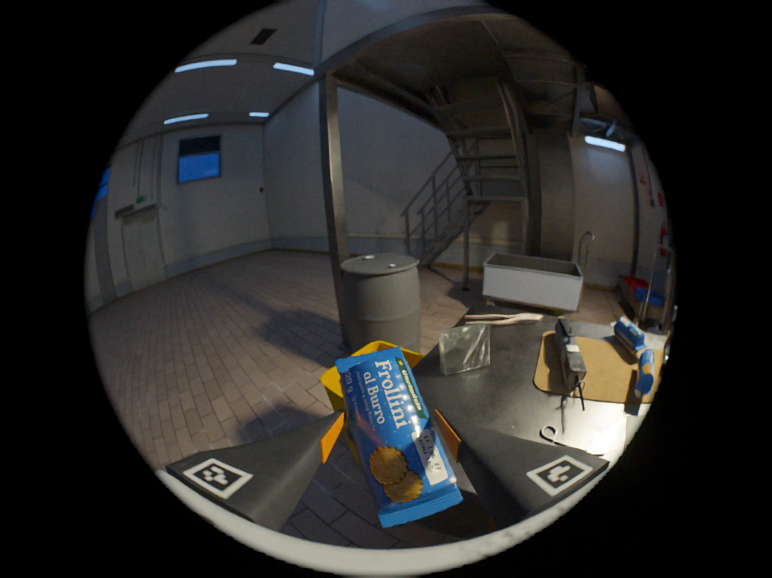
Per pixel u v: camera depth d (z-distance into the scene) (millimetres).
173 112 3091
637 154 1140
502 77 1365
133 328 2032
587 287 2409
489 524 311
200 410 1040
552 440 204
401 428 122
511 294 1917
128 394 847
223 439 872
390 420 126
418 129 3431
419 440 117
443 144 3264
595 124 1351
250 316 2499
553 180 1823
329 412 1174
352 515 567
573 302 1534
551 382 315
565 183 1741
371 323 1280
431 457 110
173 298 3353
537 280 1725
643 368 177
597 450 140
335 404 686
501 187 2926
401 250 4431
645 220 1438
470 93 2633
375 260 1442
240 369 1531
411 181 3861
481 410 305
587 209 2156
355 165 4544
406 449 112
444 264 3925
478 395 337
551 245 2051
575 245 2423
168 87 1814
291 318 2413
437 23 601
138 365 1285
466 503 437
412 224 4117
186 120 3990
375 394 140
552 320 519
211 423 962
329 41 1012
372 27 794
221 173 5998
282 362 1649
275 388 1357
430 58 1116
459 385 369
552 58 584
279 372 1528
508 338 483
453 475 106
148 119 2407
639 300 1154
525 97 1464
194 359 1590
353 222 5044
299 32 2267
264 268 5012
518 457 55
